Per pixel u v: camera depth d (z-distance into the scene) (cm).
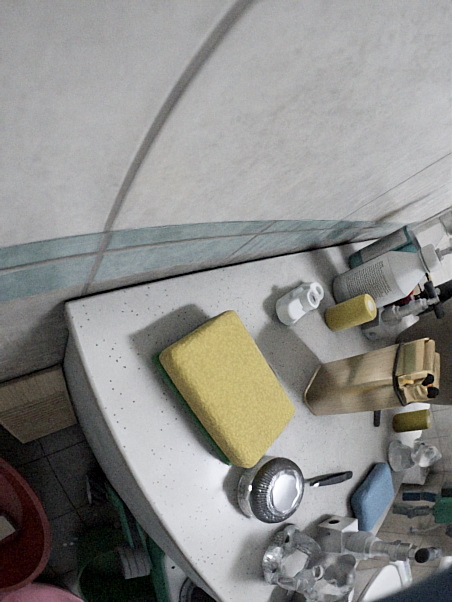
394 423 35.9
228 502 17.3
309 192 16.9
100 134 6.1
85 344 16.0
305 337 29.8
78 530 54.5
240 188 13.0
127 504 45.5
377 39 5.4
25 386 41.1
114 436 14.9
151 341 19.0
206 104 6.8
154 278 21.5
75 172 7.0
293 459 22.6
